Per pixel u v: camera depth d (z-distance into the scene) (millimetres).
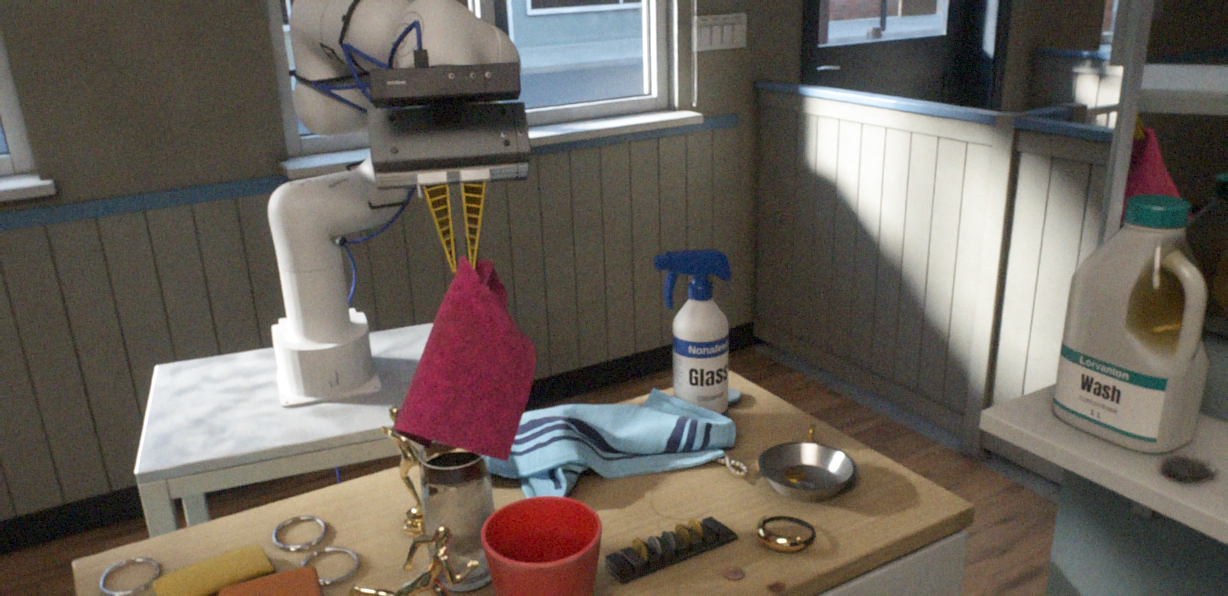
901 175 2934
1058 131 2426
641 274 3407
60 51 2336
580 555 809
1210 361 816
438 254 2988
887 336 3128
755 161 3532
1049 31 4156
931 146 2811
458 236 3005
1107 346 767
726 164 3460
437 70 804
